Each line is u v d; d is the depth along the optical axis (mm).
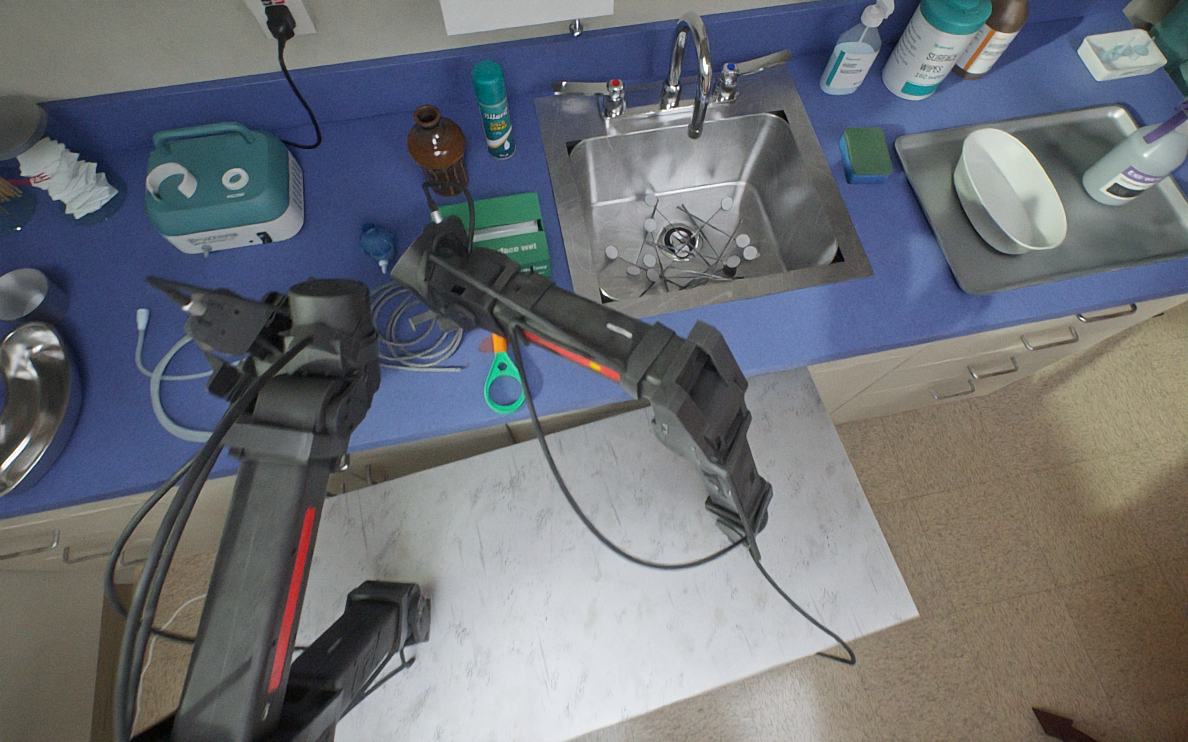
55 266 910
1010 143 968
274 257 923
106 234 932
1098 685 1529
